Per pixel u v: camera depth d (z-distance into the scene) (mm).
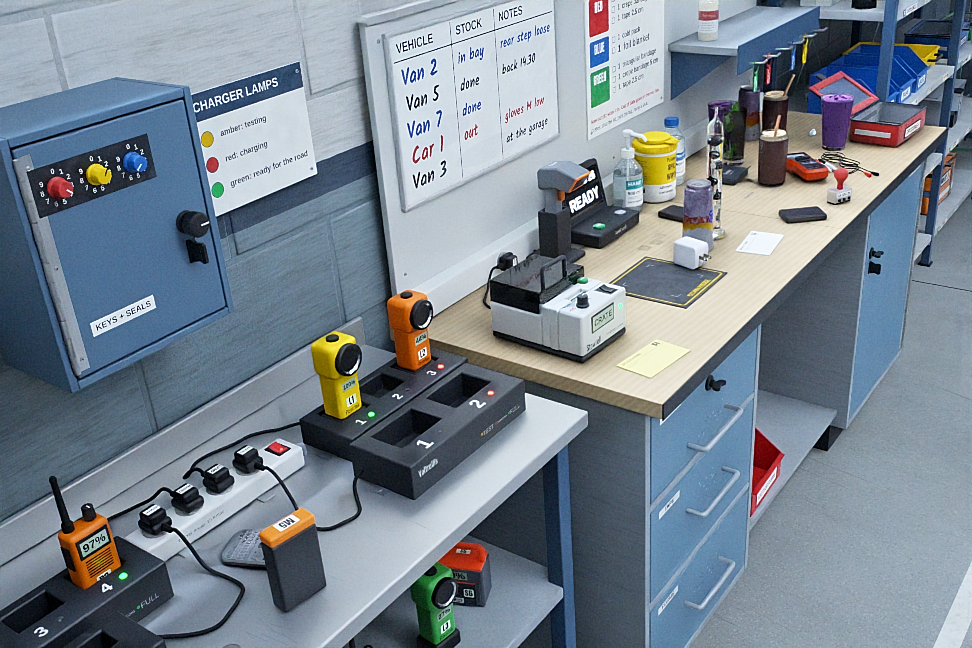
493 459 1599
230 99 1613
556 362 1868
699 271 2183
